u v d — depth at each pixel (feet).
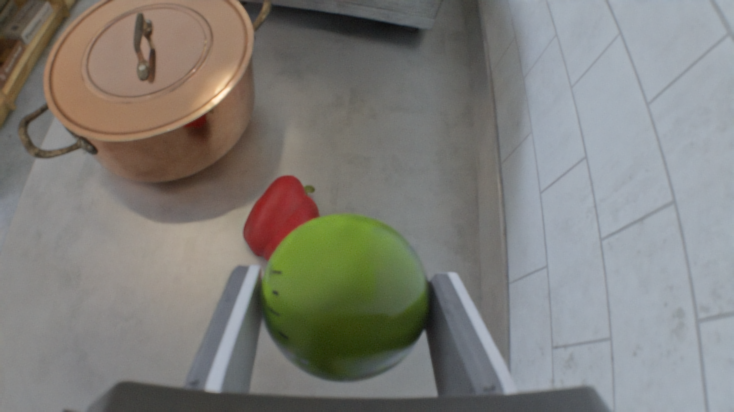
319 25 1.969
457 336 0.329
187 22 1.347
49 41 5.132
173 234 1.441
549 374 1.030
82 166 1.479
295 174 1.617
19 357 1.154
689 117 0.663
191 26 1.341
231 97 1.300
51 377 1.156
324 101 1.781
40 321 1.221
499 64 1.669
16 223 1.335
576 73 1.085
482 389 0.270
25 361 1.154
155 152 1.242
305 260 0.354
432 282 0.415
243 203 1.534
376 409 0.208
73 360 1.197
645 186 0.780
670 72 0.716
